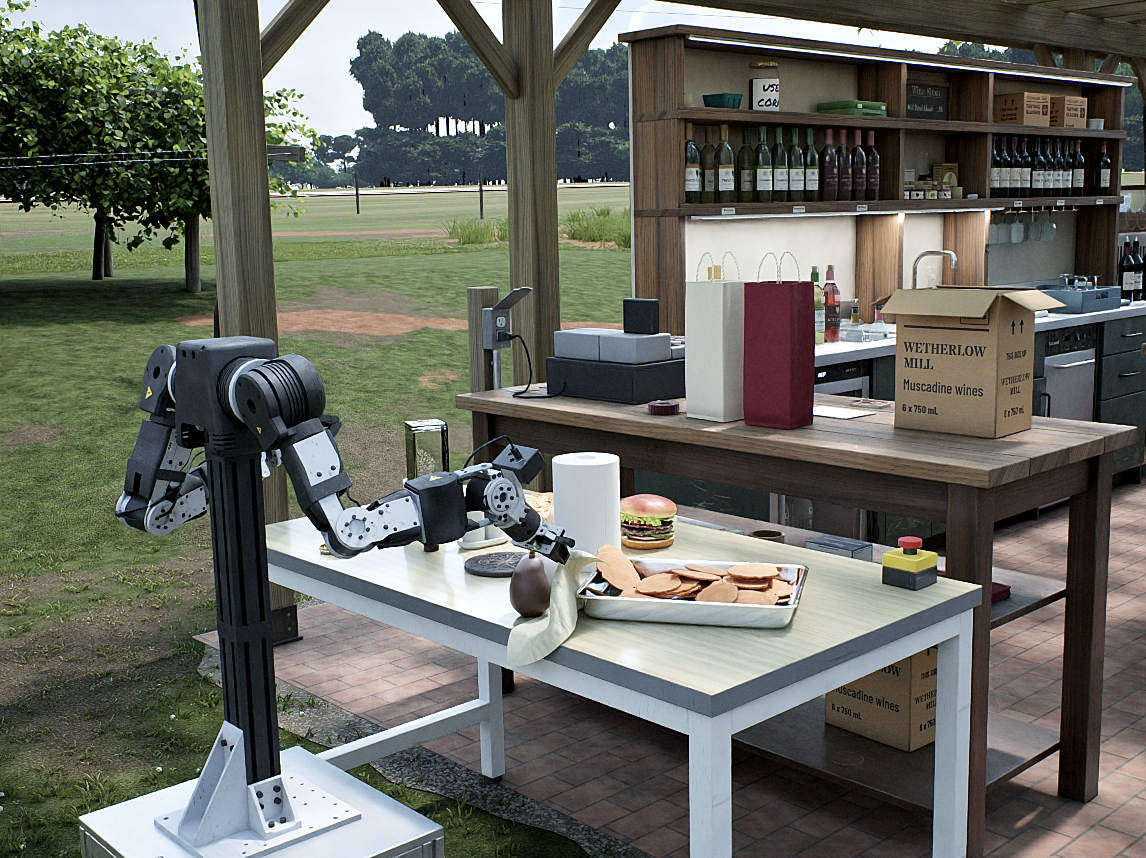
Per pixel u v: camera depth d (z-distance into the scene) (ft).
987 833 9.678
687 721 5.956
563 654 6.490
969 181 19.894
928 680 10.118
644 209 15.527
